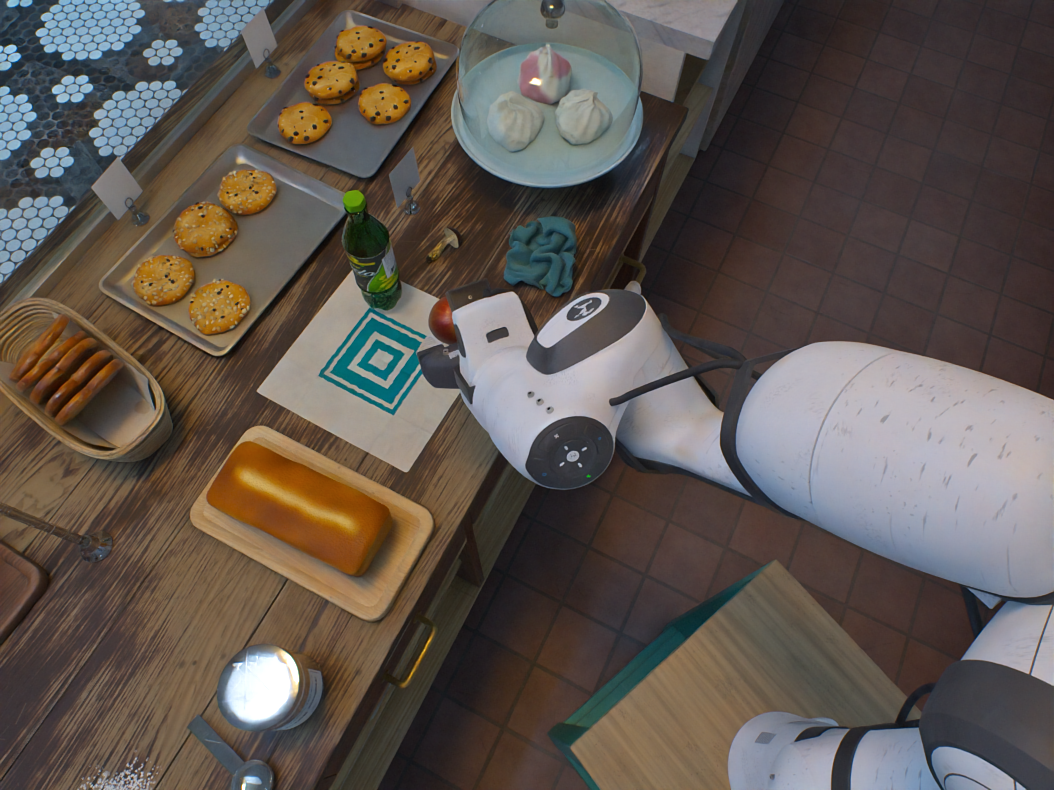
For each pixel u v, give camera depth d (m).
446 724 1.563
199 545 0.921
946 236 2.107
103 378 0.886
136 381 0.958
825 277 2.046
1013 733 0.283
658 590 1.683
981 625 0.413
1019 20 2.489
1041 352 1.948
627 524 1.748
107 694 0.847
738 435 0.426
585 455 0.548
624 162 1.186
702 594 1.679
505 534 1.610
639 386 0.573
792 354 0.414
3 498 0.945
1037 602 0.321
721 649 0.941
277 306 1.069
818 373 0.384
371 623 0.882
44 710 0.840
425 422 0.991
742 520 1.753
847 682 0.925
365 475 0.960
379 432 0.984
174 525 0.931
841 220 2.130
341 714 0.839
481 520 1.368
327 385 1.014
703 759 0.888
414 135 1.209
